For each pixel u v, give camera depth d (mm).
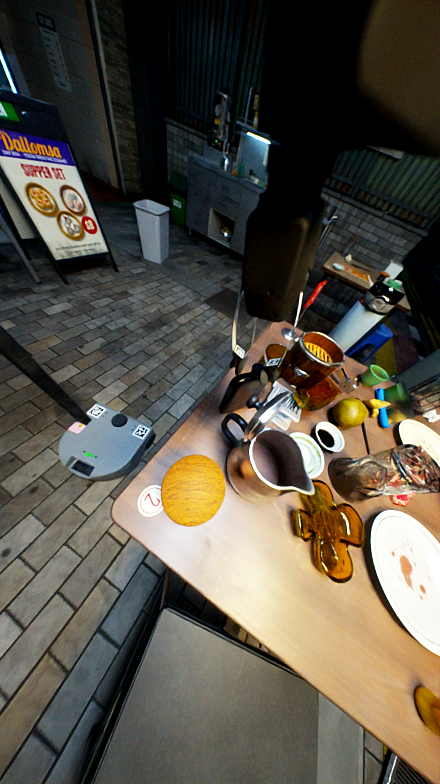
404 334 3049
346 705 215
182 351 1503
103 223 2540
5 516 727
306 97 75
